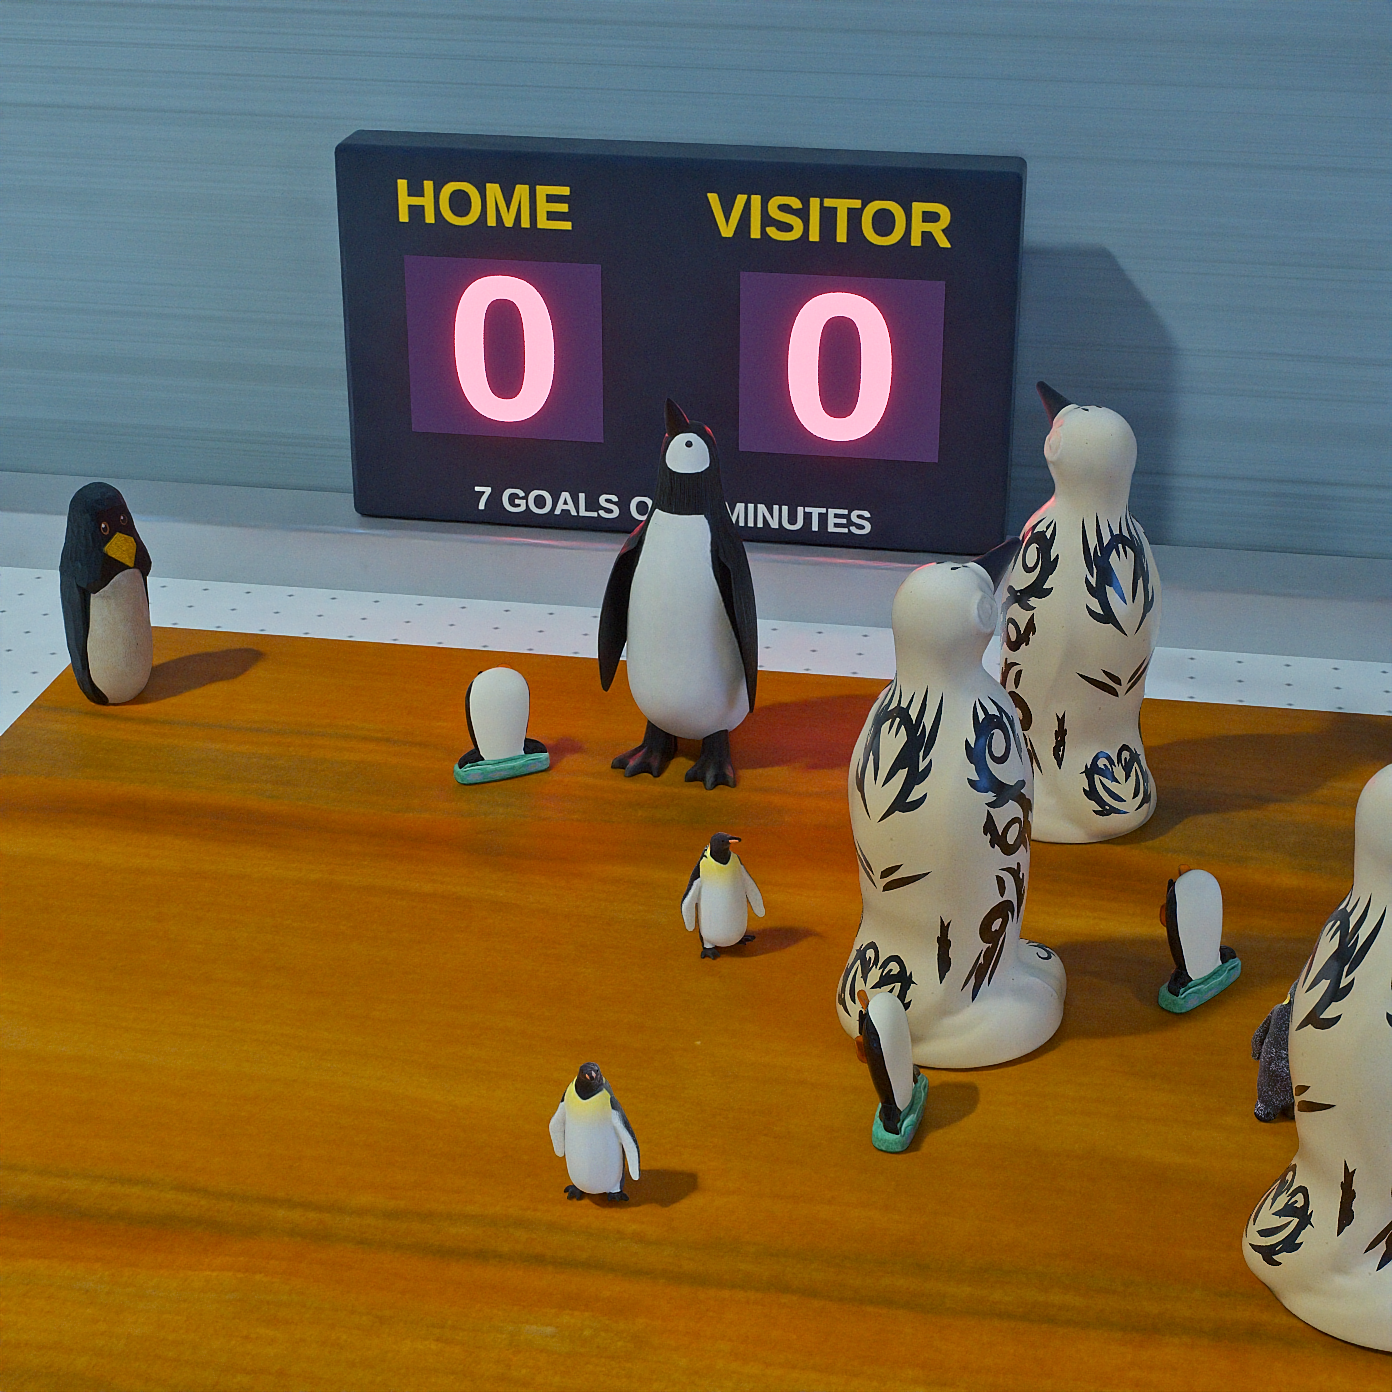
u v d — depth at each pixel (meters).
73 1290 1.110
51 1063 1.268
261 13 1.775
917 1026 1.257
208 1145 1.206
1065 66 1.698
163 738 1.593
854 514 1.740
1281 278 1.729
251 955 1.360
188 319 1.874
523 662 1.695
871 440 1.717
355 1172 1.187
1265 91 1.683
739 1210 1.161
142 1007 1.314
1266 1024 1.223
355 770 1.554
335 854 1.460
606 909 1.404
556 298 1.714
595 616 1.765
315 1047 1.281
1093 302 1.757
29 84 1.823
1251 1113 1.230
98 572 1.587
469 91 1.772
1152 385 1.773
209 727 1.607
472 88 1.771
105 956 1.359
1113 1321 1.092
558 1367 1.065
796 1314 1.096
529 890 1.423
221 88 1.801
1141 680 1.456
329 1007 1.314
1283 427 1.770
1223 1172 1.188
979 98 1.716
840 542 1.751
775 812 1.506
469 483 1.779
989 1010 1.264
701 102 1.748
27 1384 1.055
